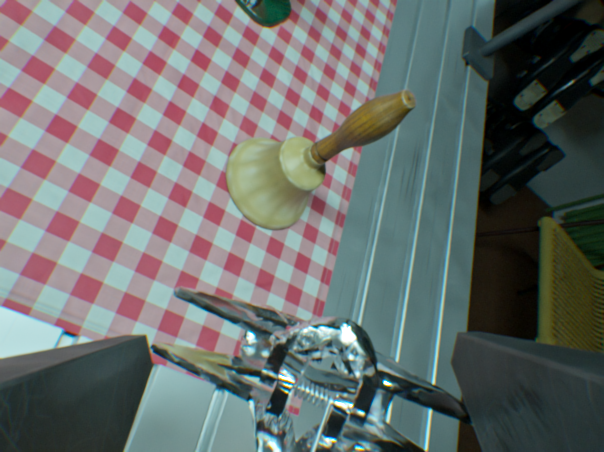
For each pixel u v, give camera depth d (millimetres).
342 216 454
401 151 537
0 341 268
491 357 97
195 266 350
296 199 380
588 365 70
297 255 409
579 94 1505
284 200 378
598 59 1451
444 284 524
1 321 271
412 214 520
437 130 593
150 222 337
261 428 103
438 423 462
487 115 1956
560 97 1509
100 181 323
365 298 446
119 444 100
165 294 331
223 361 127
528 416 81
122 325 308
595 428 63
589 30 1378
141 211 335
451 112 624
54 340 284
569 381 69
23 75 311
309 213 430
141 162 345
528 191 2525
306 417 375
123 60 357
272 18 455
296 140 367
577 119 2084
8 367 72
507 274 2193
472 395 108
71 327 290
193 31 403
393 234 493
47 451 72
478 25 737
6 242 281
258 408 107
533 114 1552
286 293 392
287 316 154
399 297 474
